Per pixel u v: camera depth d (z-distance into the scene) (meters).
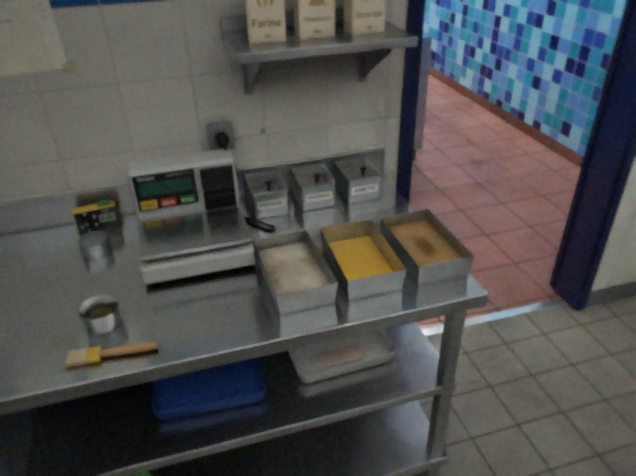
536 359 2.361
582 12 3.632
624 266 2.557
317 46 1.351
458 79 5.305
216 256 1.383
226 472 1.727
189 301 1.330
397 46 1.410
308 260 1.403
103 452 1.405
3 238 1.588
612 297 2.660
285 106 1.661
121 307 1.316
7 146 1.493
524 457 1.963
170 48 1.480
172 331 1.241
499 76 4.651
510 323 2.555
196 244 1.377
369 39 1.398
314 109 1.693
